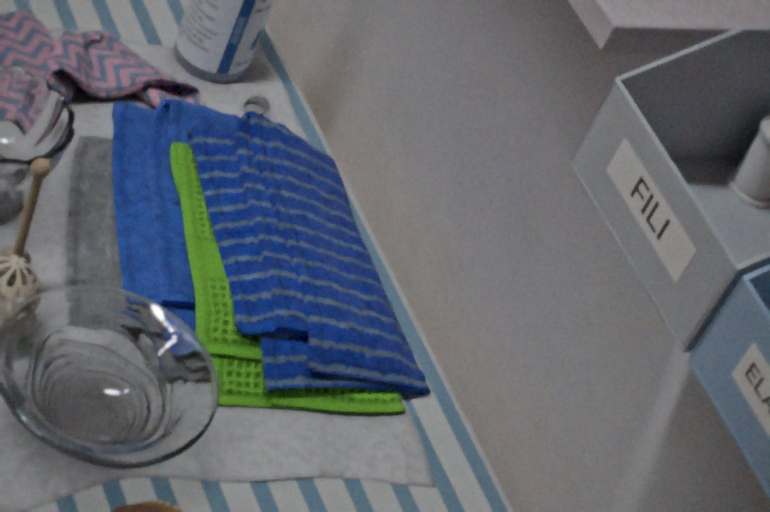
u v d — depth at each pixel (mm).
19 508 1119
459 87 1393
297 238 1290
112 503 1147
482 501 1253
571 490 1292
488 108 1361
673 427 1193
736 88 1034
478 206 1378
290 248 1280
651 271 972
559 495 1305
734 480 1143
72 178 1325
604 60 1239
